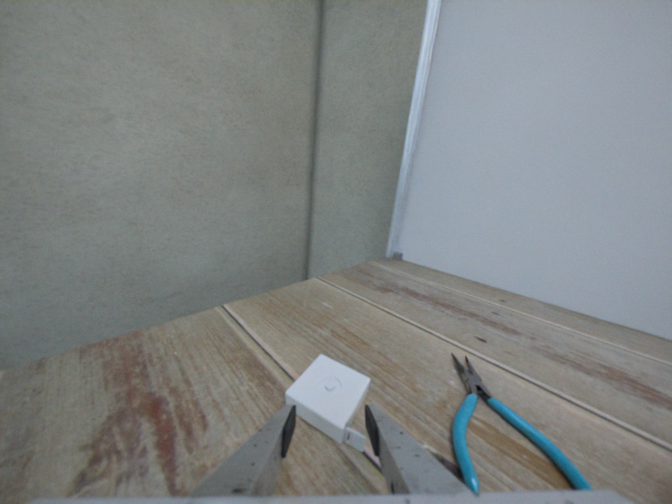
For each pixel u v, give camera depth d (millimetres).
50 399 159
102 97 524
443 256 511
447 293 403
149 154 611
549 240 386
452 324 305
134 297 675
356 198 873
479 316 333
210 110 682
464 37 419
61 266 551
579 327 328
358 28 752
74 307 588
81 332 611
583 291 367
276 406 170
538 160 379
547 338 293
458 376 216
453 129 457
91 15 481
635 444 167
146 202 634
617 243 335
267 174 869
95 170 548
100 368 187
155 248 679
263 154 836
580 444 163
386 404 180
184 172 678
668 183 296
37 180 491
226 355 214
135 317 690
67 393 164
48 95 471
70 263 561
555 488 136
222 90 689
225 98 701
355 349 239
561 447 160
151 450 136
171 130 630
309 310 305
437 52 453
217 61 661
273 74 783
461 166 458
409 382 204
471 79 423
